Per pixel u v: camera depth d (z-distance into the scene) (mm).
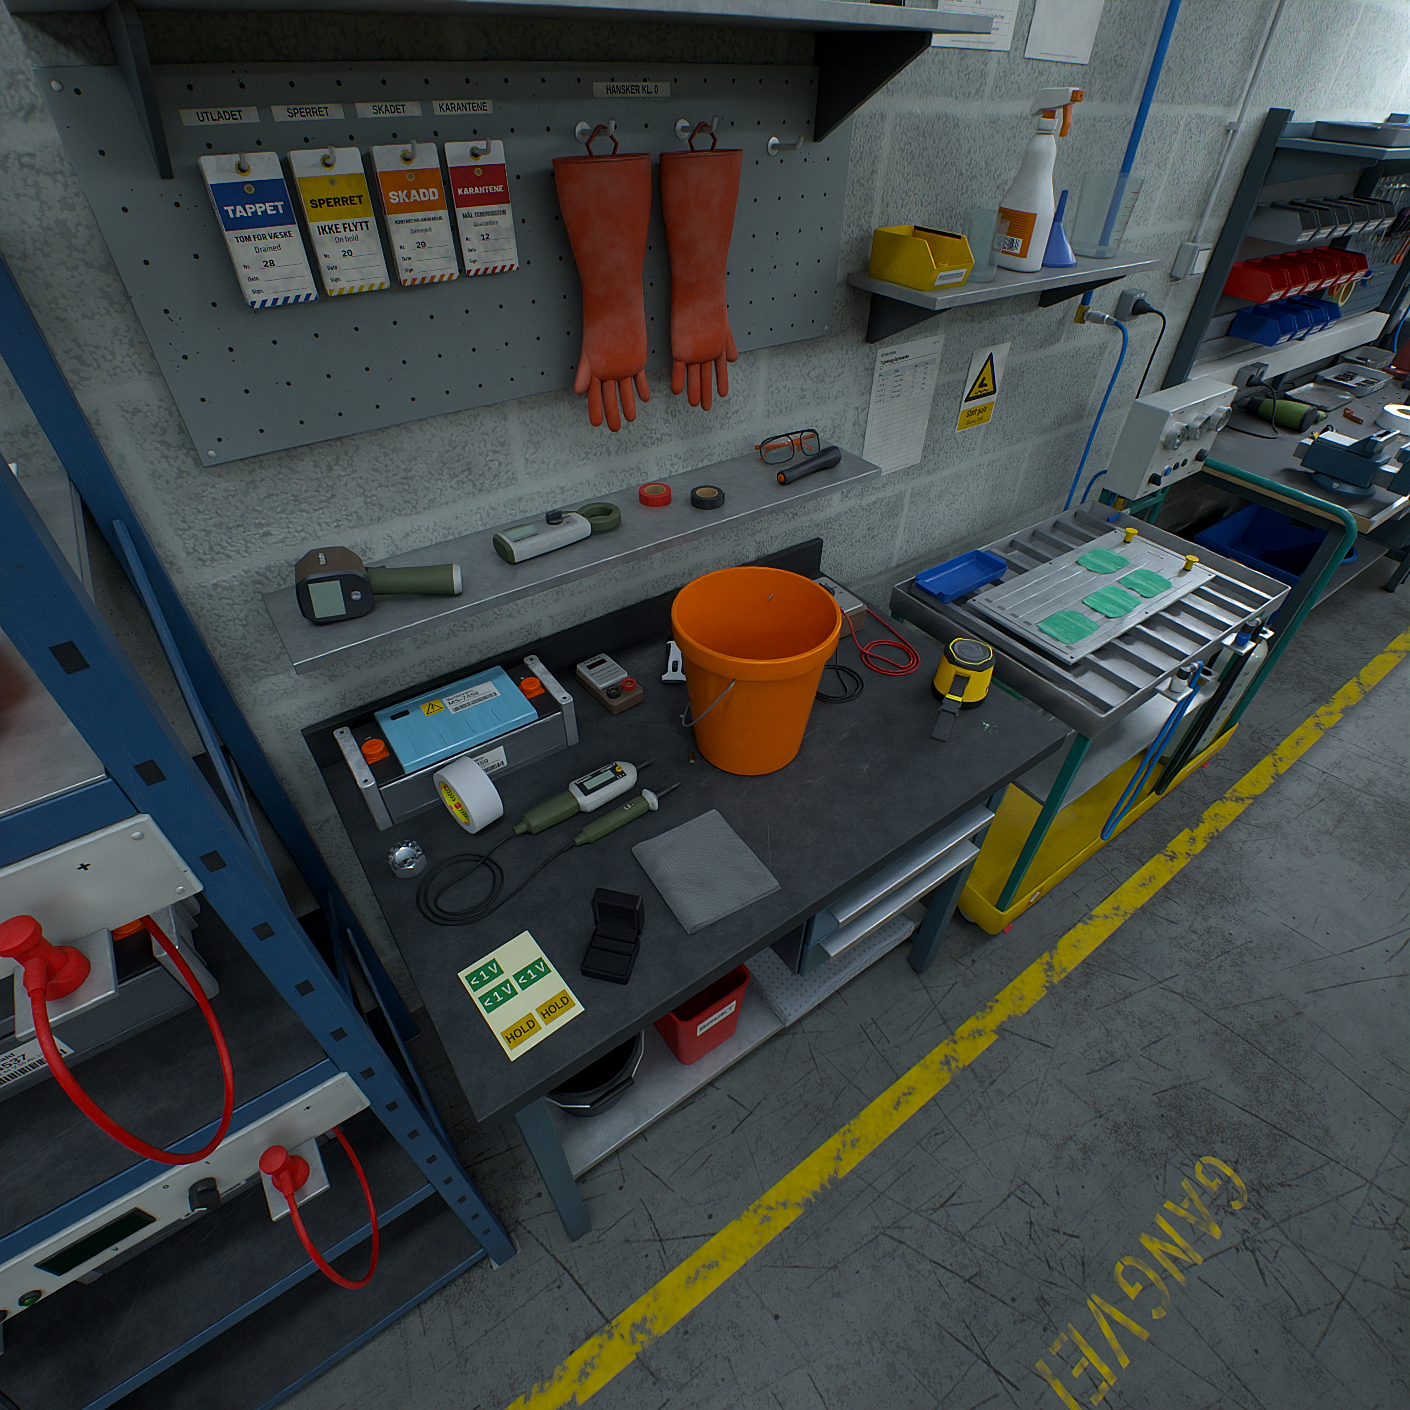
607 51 943
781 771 1263
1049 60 1363
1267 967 1957
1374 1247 1478
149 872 532
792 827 1173
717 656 1050
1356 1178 1575
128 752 480
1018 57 1319
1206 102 1694
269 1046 782
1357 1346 1356
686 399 1316
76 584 429
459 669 1350
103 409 845
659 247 1116
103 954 518
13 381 784
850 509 1756
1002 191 1478
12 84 667
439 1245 1338
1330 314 2484
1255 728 2671
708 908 1051
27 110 682
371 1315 1257
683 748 1300
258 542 1028
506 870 1102
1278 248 2269
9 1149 697
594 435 1248
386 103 830
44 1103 730
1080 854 1945
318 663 969
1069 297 1677
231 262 829
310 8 690
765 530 1624
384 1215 1042
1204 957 1978
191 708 813
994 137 1390
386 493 1096
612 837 1152
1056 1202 1544
